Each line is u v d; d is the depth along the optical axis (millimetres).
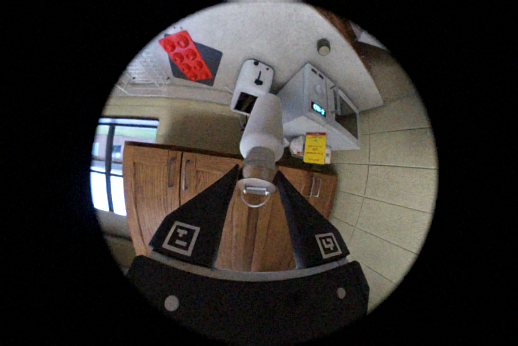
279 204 483
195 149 340
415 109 196
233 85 526
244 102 465
